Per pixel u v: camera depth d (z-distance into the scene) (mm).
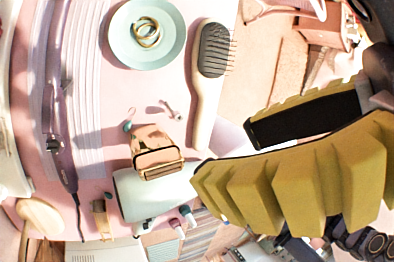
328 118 58
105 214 238
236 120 1440
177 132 279
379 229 678
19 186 137
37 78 130
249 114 1492
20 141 142
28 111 139
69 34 130
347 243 168
